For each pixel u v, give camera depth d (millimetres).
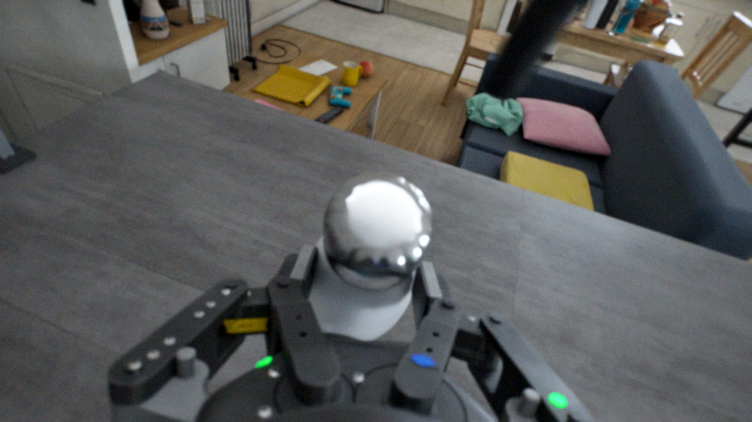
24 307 518
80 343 496
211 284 587
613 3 2159
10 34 1058
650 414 550
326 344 118
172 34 2001
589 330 637
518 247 751
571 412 113
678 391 583
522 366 132
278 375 112
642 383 583
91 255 590
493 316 156
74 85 1102
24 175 683
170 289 570
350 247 137
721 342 663
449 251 714
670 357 624
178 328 122
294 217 714
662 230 1148
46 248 587
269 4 3339
